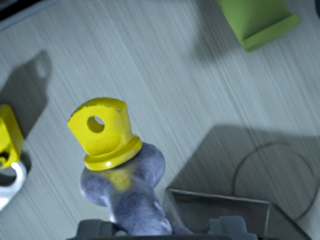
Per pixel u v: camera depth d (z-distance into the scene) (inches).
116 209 7.56
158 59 15.37
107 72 15.23
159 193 16.08
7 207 15.49
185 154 15.98
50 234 15.81
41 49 14.86
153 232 7.14
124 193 7.70
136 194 7.63
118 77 15.30
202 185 16.23
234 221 7.12
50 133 15.30
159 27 15.22
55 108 15.20
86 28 14.93
